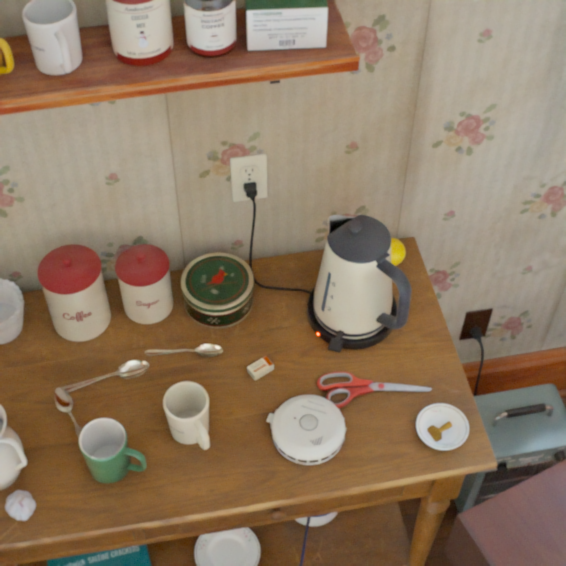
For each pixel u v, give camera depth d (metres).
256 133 1.703
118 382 1.759
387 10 1.543
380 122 1.736
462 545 1.774
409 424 1.698
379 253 1.658
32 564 2.115
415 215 1.957
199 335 1.826
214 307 1.786
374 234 1.681
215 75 1.372
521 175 1.919
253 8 1.358
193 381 1.760
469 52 1.643
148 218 1.822
